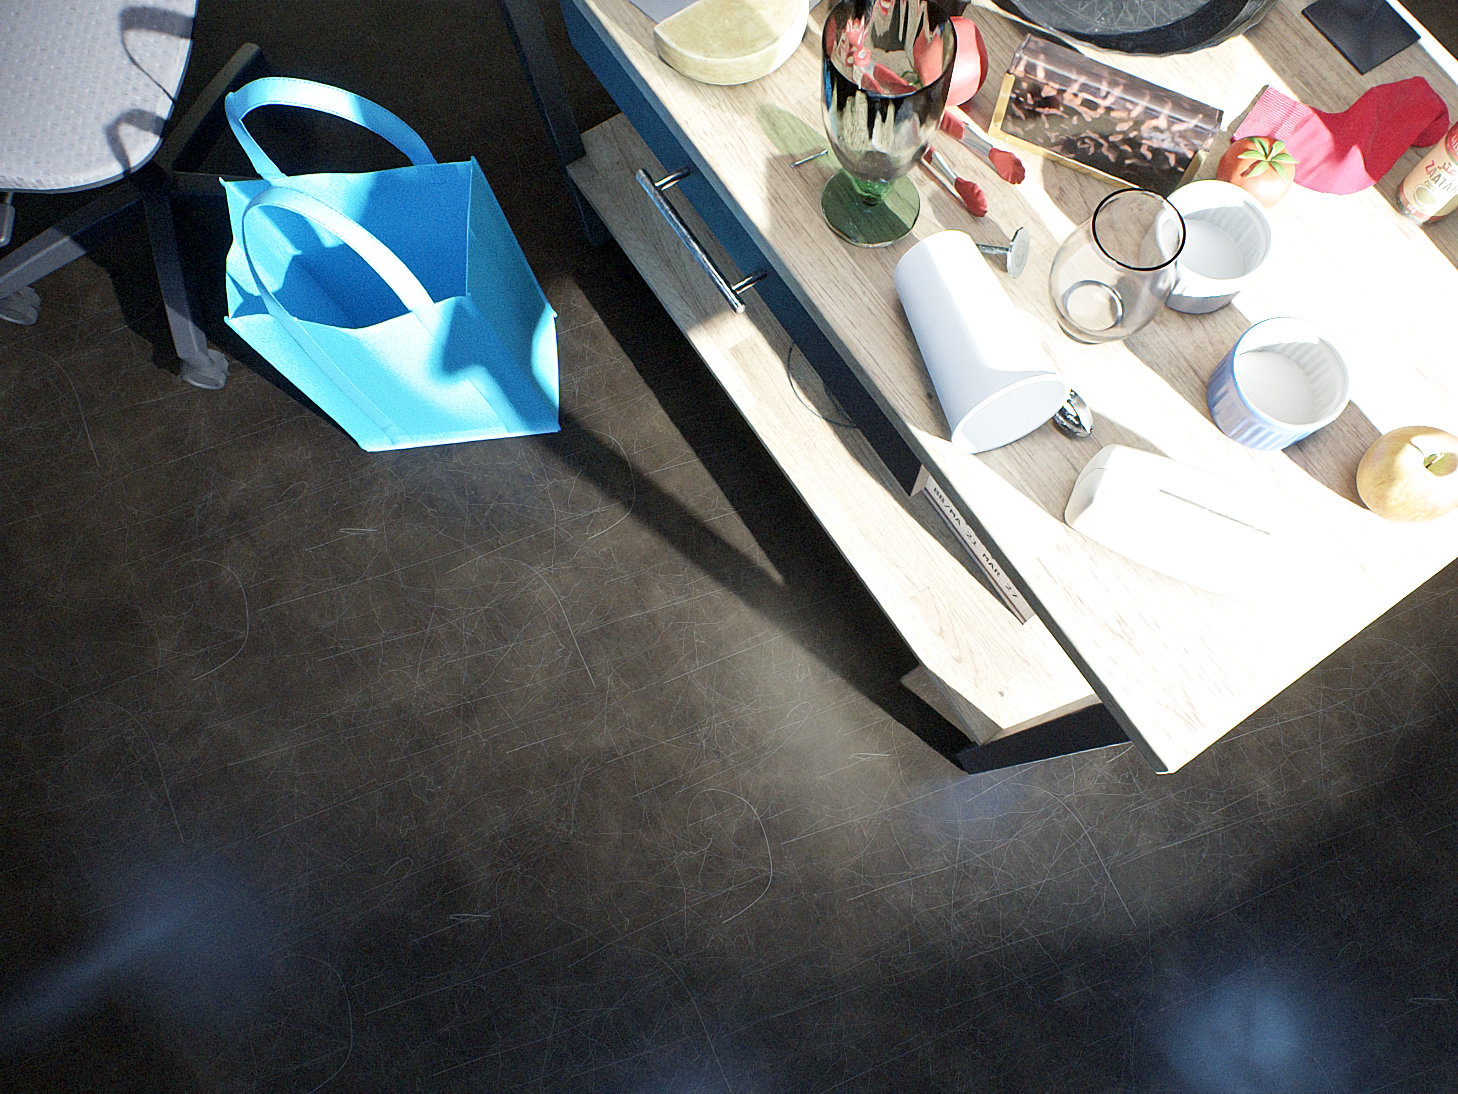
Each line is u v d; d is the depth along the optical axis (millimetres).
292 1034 1289
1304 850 1397
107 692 1395
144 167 1420
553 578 1462
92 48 1148
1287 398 687
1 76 1113
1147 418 688
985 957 1344
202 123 1501
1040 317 706
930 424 681
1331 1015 1340
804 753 1407
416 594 1448
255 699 1400
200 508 1470
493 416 1446
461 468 1501
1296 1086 1315
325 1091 1273
